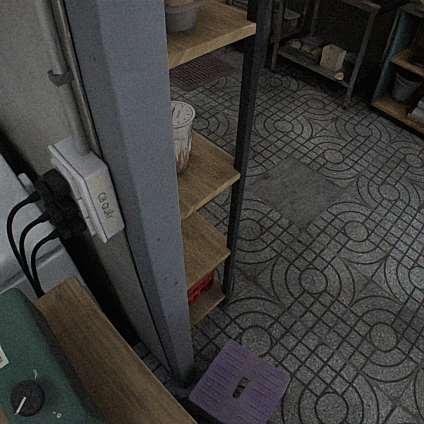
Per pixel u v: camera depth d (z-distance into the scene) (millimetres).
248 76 647
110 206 419
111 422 269
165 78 300
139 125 311
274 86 2573
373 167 2028
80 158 383
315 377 1270
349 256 1627
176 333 746
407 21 1927
